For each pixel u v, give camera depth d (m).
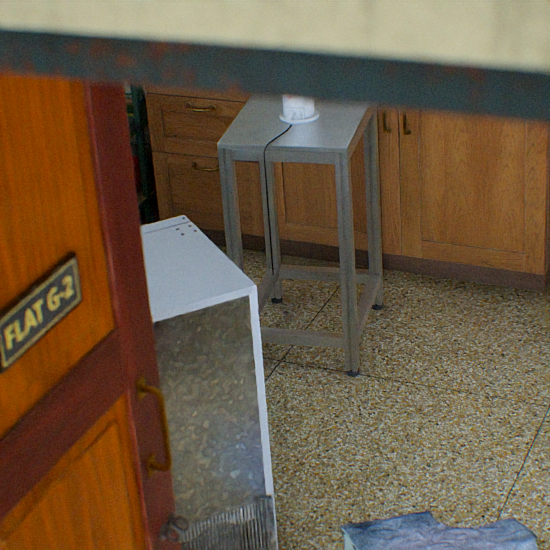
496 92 0.909
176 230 3.589
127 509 2.254
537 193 4.699
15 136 1.823
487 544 3.724
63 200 1.952
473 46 0.868
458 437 4.184
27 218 1.877
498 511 3.858
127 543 2.270
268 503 3.589
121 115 2.055
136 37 1.002
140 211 5.485
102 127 2.011
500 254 4.865
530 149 4.636
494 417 4.262
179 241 3.532
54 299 1.948
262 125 4.346
